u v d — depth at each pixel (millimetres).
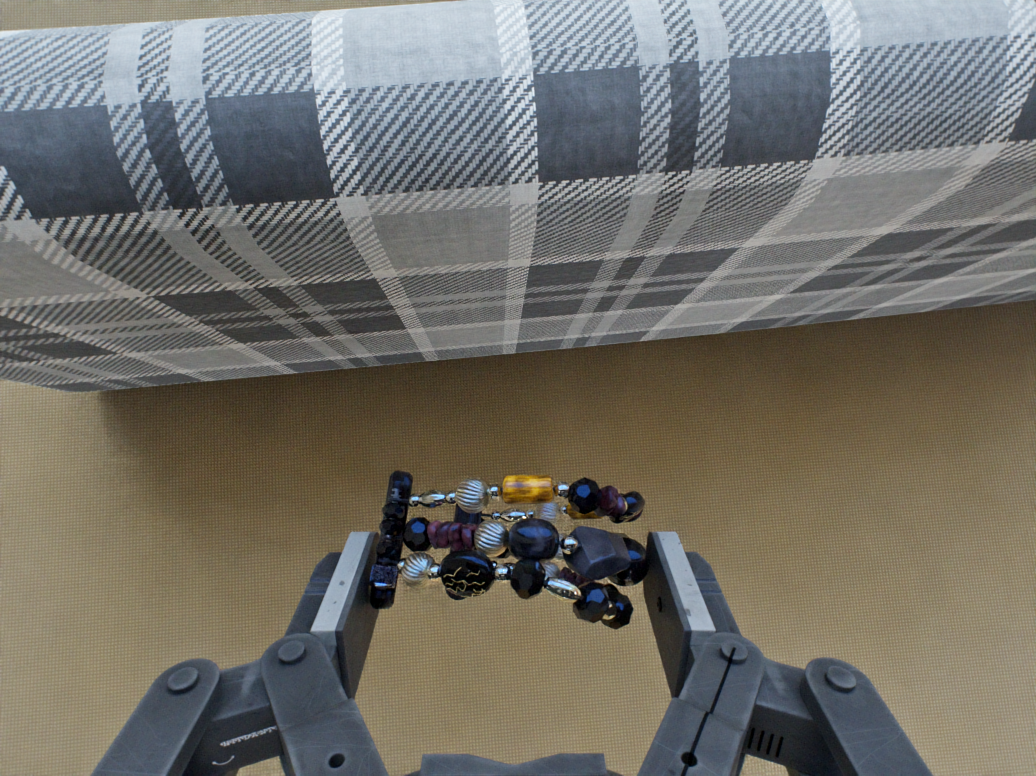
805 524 309
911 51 123
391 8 128
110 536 295
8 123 115
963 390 320
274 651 123
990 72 124
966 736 299
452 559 134
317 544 298
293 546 298
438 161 123
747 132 125
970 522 312
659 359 316
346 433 305
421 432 307
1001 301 296
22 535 294
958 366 322
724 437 312
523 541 133
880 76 123
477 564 131
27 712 284
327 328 211
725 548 306
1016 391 321
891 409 318
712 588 148
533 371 313
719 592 147
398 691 291
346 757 98
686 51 120
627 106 121
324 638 130
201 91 116
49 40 118
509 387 311
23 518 294
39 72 115
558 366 314
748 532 307
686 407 314
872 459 314
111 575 293
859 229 166
